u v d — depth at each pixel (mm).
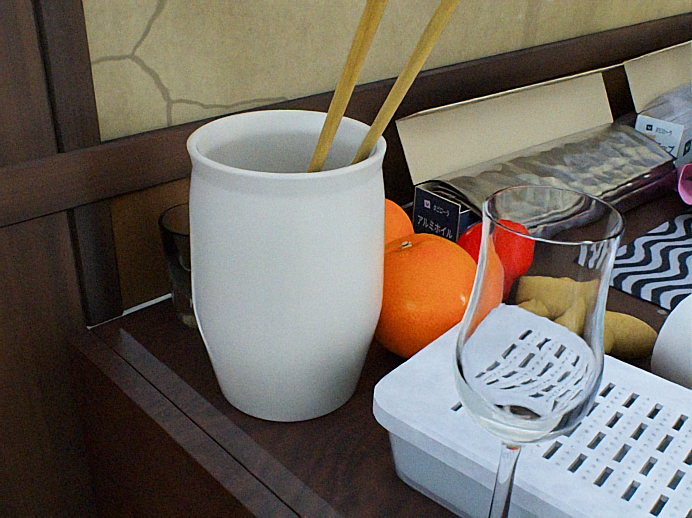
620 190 645
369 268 372
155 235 497
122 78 439
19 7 380
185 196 502
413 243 440
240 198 337
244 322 363
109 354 456
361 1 546
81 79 416
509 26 681
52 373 475
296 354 370
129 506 484
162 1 438
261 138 410
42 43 396
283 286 351
